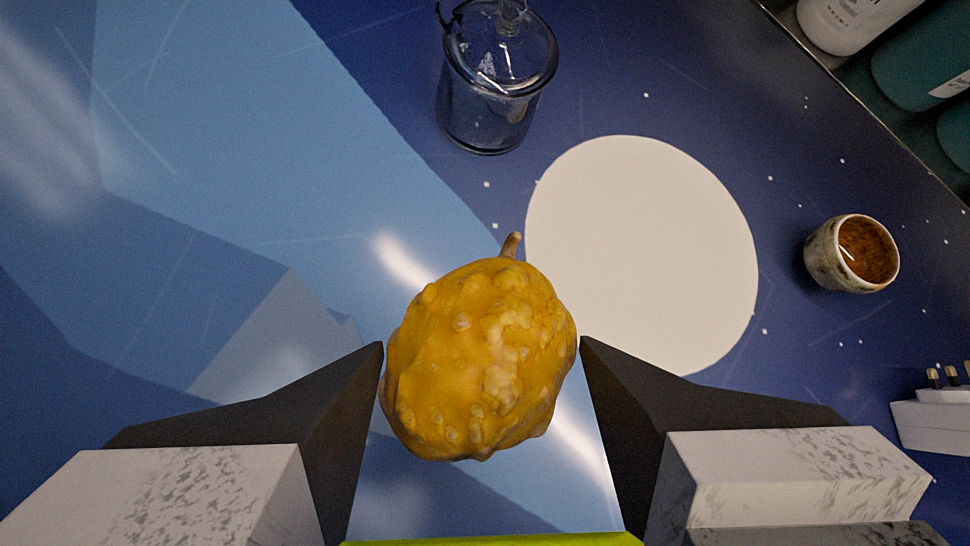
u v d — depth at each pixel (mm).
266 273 297
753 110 430
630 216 369
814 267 361
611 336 337
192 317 281
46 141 290
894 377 382
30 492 242
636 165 384
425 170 341
